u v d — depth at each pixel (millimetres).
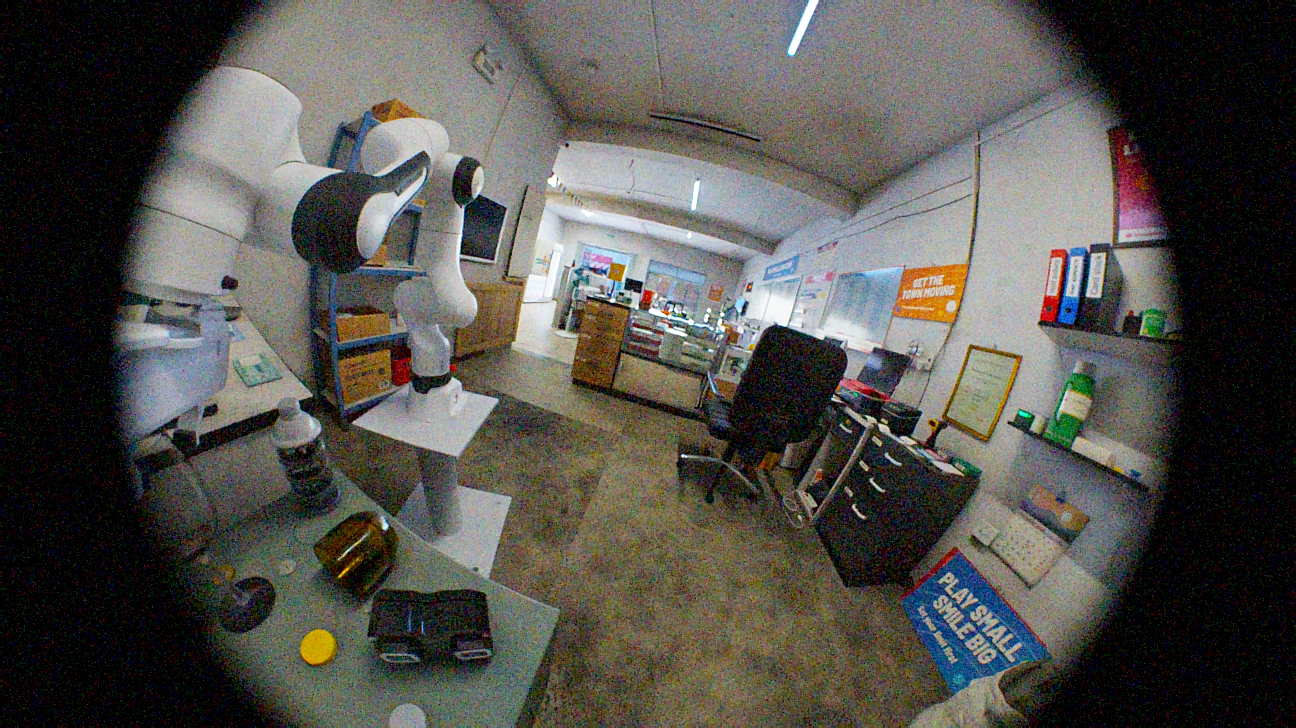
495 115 1472
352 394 947
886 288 1718
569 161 3653
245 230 65
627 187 4417
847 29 614
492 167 1748
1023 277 564
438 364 587
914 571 767
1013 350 618
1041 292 470
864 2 416
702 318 8649
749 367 1087
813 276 3156
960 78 467
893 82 782
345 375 891
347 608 111
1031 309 526
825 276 2829
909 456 819
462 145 1356
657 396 2441
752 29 869
